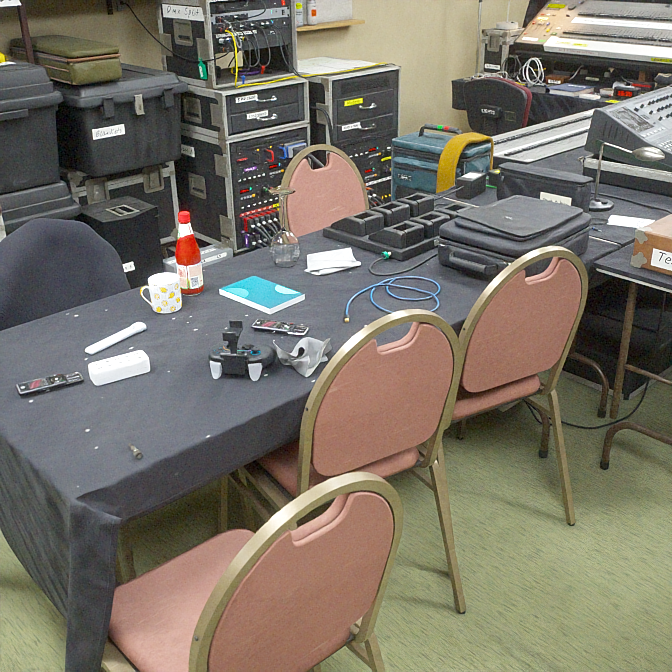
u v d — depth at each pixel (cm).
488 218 233.6
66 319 213.3
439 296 222.4
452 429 298.9
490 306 200.0
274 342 199.6
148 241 390.0
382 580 146.1
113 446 160.7
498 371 218.5
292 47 422.8
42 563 175.5
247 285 227.8
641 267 237.4
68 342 201.8
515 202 248.8
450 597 224.3
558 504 259.3
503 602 222.3
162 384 182.2
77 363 191.9
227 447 166.2
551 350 225.4
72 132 382.1
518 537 245.7
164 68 421.6
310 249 256.7
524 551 240.2
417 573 232.9
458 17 603.5
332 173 303.8
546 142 370.5
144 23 439.9
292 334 201.8
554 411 241.9
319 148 300.1
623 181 307.3
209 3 382.6
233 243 420.8
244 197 415.9
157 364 190.7
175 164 438.9
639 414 305.5
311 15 501.5
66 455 157.8
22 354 196.5
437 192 321.9
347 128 440.1
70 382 182.1
